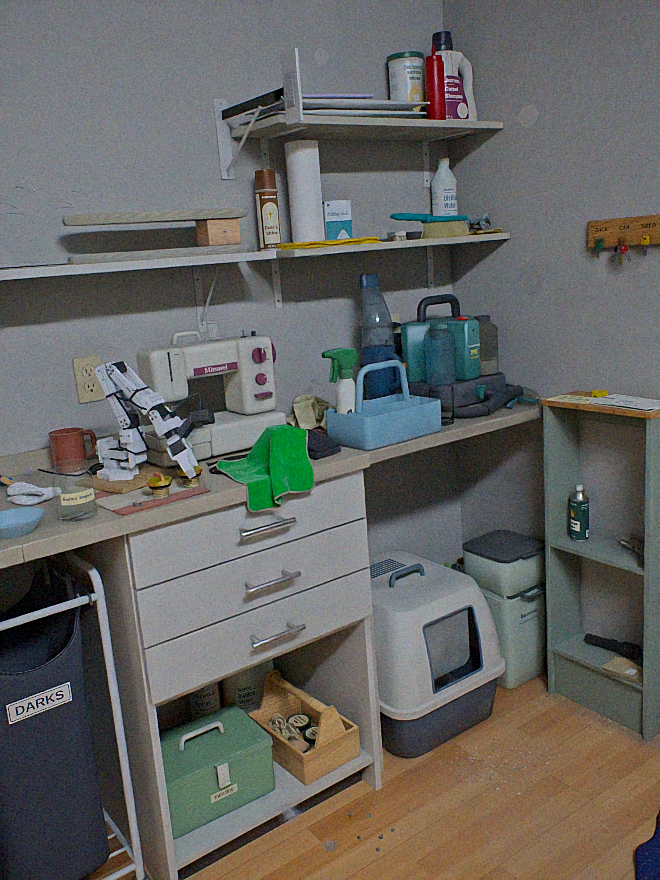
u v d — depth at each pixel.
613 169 2.150
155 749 1.708
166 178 2.071
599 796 2.039
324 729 2.013
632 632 2.395
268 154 2.227
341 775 2.042
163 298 2.112
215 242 2.007
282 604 1.825
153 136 2.036
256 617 1.787
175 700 2.295
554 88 2.249
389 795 2.098
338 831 1.984
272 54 2.197
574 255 2.299
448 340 2.430
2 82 1.817
